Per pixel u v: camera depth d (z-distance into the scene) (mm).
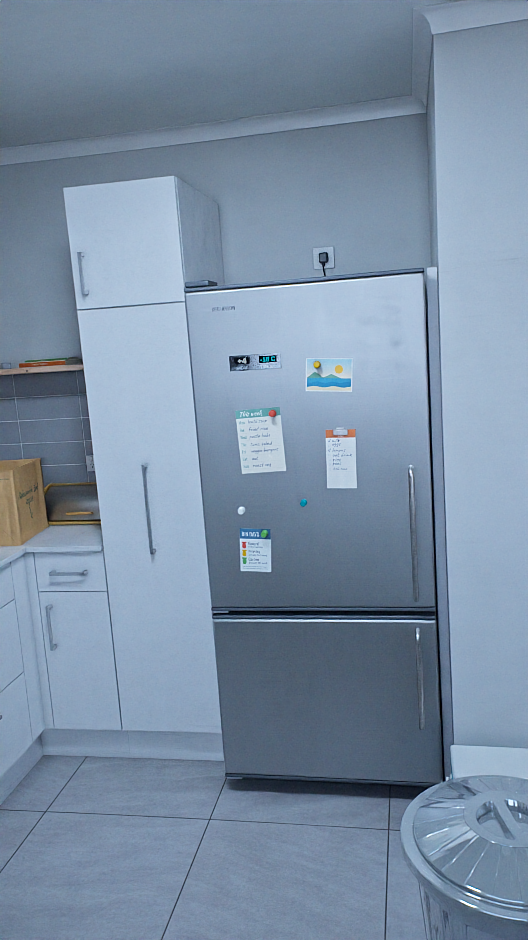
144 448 2711
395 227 2990
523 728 2448
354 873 2282
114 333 2656
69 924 2171
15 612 2802
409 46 2370
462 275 2239
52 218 3242
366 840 2422
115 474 2750
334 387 2386
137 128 3024
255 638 2588
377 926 2080
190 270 2663
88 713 2945
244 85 2608
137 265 2598
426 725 2528
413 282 2287
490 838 1593
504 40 2114
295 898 2200
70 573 2816
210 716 2850
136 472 2733
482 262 2223
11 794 2820
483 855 1560
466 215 2209
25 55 2231
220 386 2455
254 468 2481
